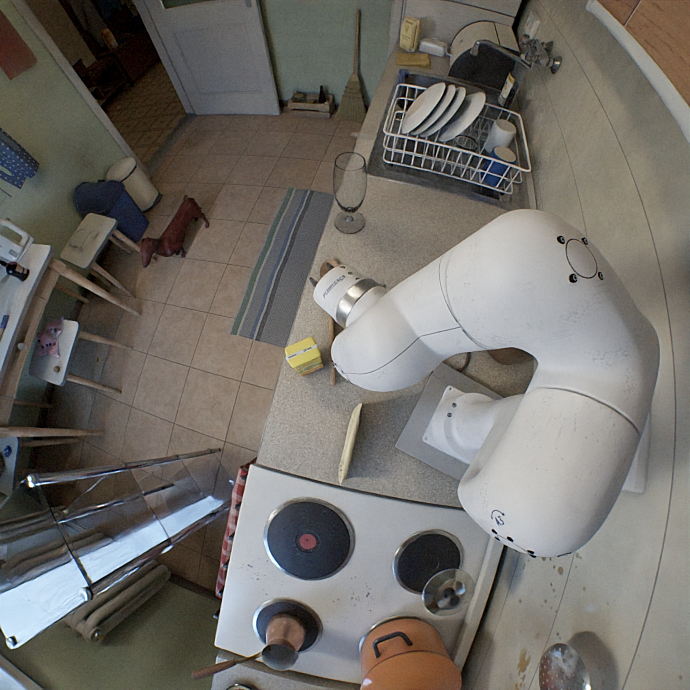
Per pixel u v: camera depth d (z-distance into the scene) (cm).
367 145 76.7
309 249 163.7
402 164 71.8
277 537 53.0
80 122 110.4
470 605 48.6
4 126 72.8
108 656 58.1
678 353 25.3
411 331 22.1
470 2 76.4
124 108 218.8
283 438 57.0
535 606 36.2
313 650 46.9
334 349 30.8
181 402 143.4
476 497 15.6
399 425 57.6
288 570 51.2
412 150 76.8
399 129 73.2
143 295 158.9
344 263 66.2
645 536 23.2
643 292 32.4
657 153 28.0
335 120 195.9
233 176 181.0
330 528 53.6
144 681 55.3
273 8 121.7
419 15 88.1
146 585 90.0
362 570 52.0
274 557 51.9
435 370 59.1
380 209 70.2
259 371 147.5
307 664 45.8
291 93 190.2
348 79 171.4
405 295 22.4
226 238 167.4
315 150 186.2
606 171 40.7
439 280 17.5
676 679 12.1
